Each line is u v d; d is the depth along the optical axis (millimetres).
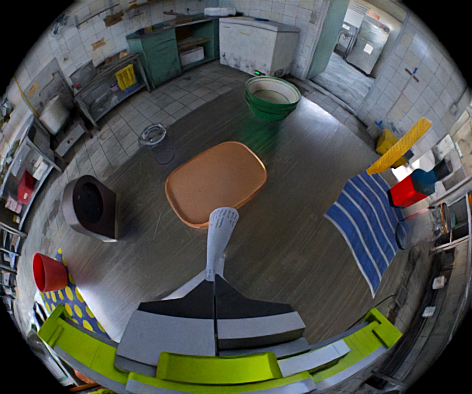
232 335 51
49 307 173
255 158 308
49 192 1142
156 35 1062
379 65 2378
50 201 1102
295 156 391
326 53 1693
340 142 424
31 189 866
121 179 350
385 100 1211
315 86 1926
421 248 1084
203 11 1388
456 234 642
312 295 276
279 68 1683
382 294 264
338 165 391
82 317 204
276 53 1394
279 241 316
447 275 648
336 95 1901
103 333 202
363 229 328
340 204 347
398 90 956
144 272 278
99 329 204
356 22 1683
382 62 2211
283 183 362
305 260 303
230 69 1953
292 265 299
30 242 846
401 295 907
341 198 353
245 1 1156
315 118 454
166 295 266
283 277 290
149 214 323
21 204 770
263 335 51
